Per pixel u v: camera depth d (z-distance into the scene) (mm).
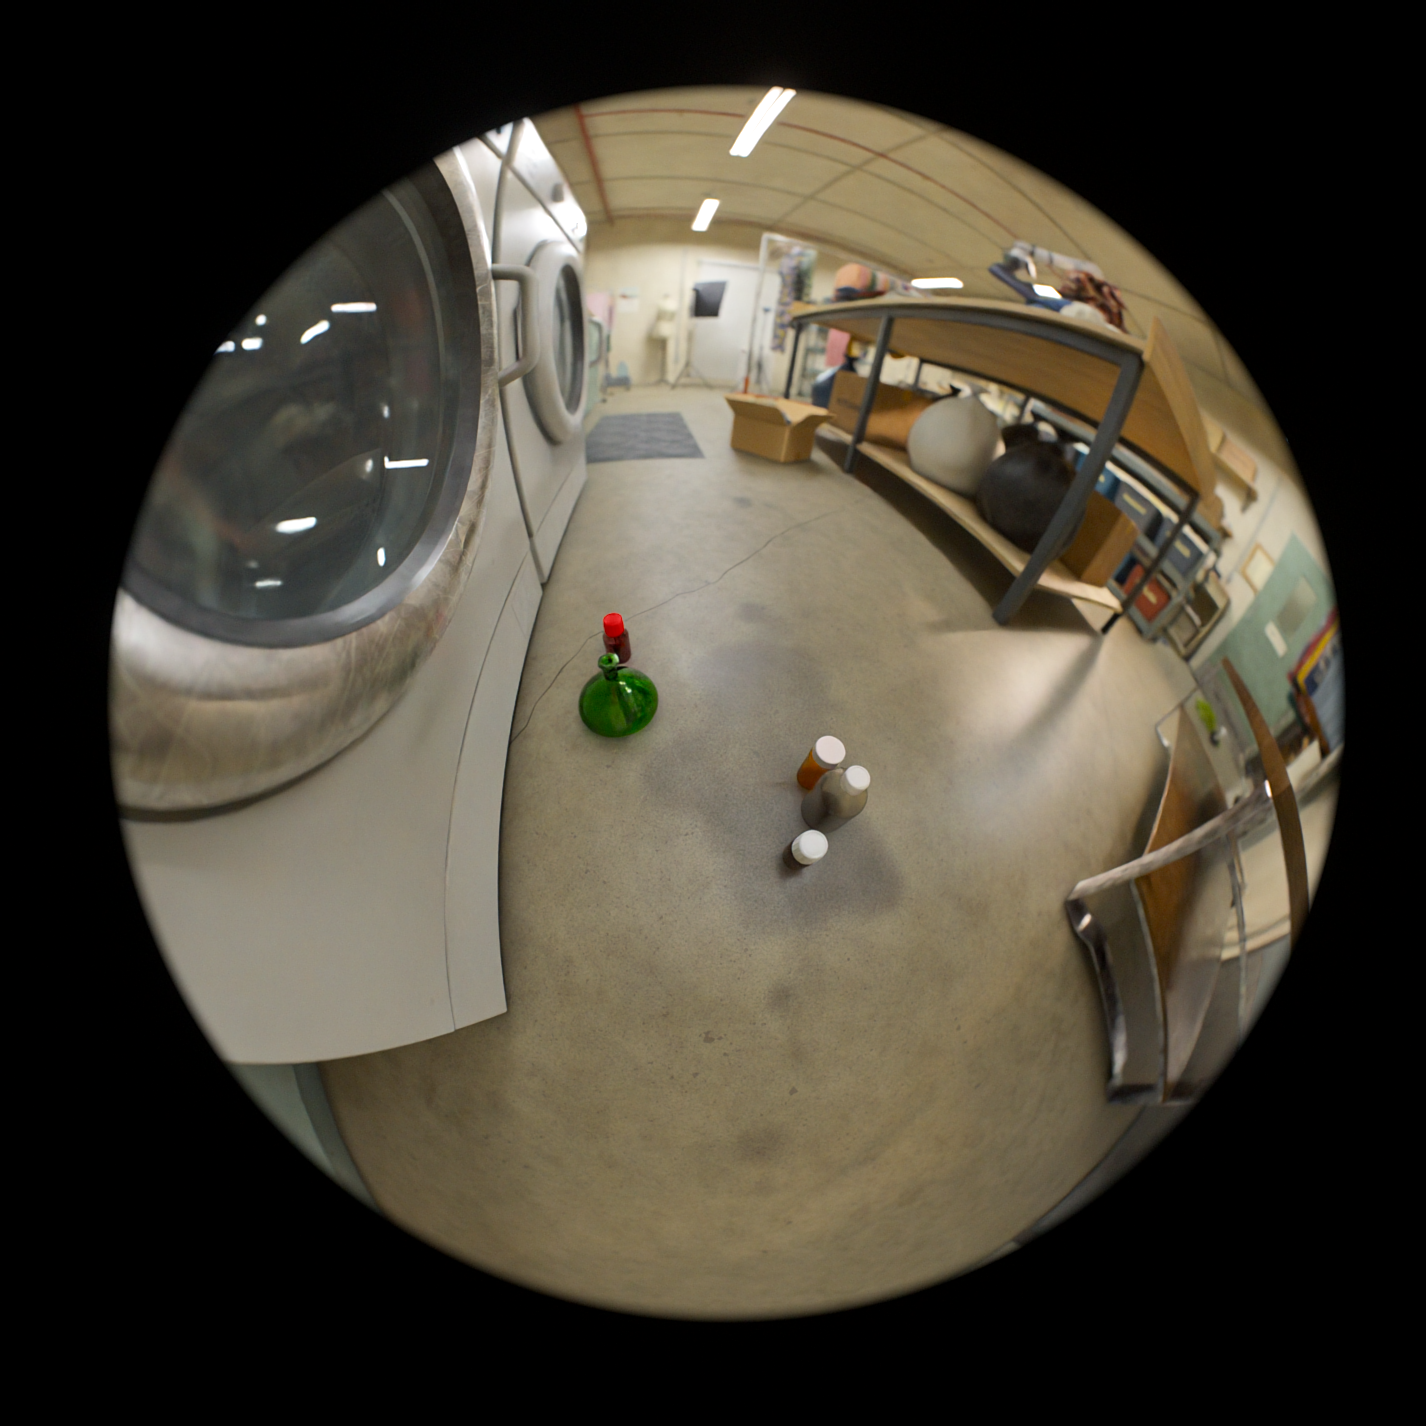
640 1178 123
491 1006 208
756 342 3653
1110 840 405
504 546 410
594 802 410
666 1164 144
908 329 879
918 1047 245
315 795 101
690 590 668
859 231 1362
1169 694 844
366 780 151
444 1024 134
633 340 3347
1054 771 499
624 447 1293
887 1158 136
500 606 410
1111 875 279
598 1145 150
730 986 300
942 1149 126
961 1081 199
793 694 541
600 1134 162
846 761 480
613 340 3269
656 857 381
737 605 654
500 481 366
